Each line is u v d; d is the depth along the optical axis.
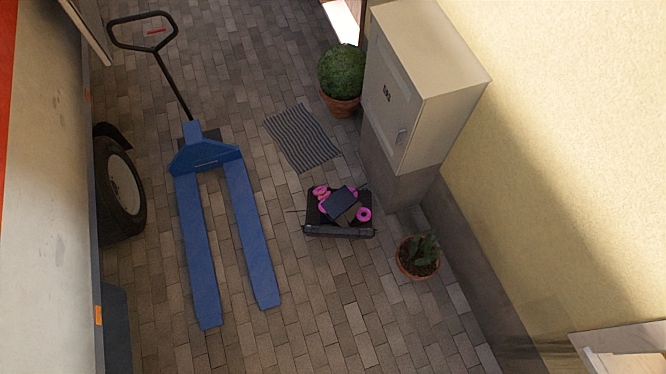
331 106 2.849
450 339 2.271
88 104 2.123
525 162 1.467
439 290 2.407
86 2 2.124
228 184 2.671
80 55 2.215
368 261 2.496
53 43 1.918
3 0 1.579
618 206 1.122
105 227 2.038
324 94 2.737
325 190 2.522
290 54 3.381
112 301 1.834
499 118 1.543
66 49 2.050
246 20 3.591
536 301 1.663
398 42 1.609
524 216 1.571
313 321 2.321
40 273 1.306
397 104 1.764
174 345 2.258
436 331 2.292
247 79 3.243
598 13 1.008
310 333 2.288
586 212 1.246
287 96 3.154
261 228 2.516
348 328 2.301
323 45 3.433
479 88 1.551
